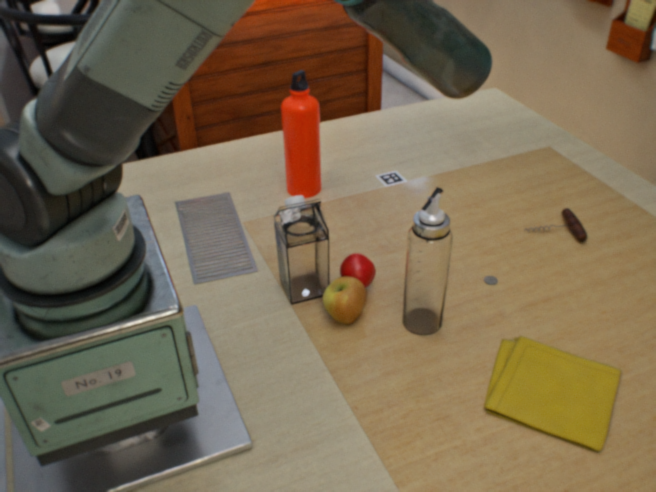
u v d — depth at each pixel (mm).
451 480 787
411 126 1588
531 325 1007
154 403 743
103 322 663
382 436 843
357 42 1891
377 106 2029
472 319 1021
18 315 674
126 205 684
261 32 1748
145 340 686
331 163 1443
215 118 1829
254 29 1735
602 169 1402
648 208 1274
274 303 1064
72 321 665
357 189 1350
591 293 1066
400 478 792
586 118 2450
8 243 639
